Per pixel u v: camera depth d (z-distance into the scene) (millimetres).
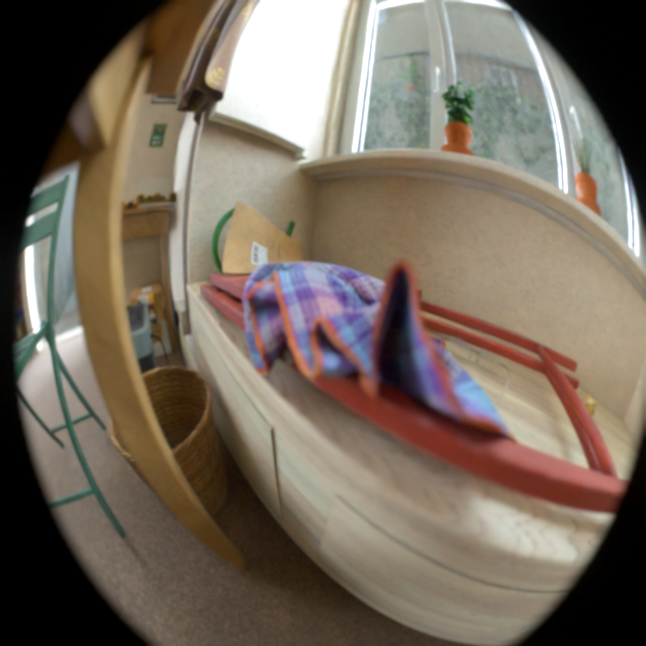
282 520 336
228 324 293
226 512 366
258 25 176
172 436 403
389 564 135
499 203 365
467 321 382
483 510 87
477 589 64
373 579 164
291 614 185
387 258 645
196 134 359
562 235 240
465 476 117
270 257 523
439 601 94
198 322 434
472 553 69
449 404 85
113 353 67
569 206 156
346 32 418
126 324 84
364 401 129
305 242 821
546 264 302
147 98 453
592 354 197
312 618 183
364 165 535
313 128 624
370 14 323
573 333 257
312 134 634
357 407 135
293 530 315
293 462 214
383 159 460
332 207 748
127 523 169
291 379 207
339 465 140
